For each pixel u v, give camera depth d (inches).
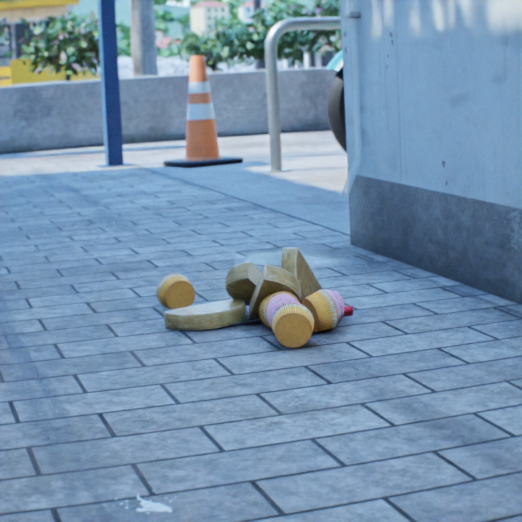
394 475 45.10
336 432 50.90
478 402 54.07
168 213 130.85
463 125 79.98
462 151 80.56
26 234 119.65
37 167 208.43
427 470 45.42
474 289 80.50
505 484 43.25
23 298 84.97
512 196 74.45
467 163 80.03
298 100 270.80
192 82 191.54
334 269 90.88
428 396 55.56
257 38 292.70
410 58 86.97
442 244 85.16
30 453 49.61
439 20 81.57
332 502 42.63
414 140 87.94
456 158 81.56
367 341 67.19
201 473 46.46
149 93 259.89
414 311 74.49
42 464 48.13
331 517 41.18
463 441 48.63
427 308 75.18
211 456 48.49
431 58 83.55
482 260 79.37
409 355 63.51
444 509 41.23
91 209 138.59
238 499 43.42
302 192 145.44
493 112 75.64
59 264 99.52
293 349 66.19
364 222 99.18
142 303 81.19
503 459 46.05
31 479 46.30
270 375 60.89
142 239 111.80
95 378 61.75
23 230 122.93
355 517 41.04
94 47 281.37
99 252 105.07
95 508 42.96
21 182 180.13
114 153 199.78
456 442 48.57
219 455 48.58
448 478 44.36
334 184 153.20
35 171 199.74
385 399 55.49
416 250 89.64
